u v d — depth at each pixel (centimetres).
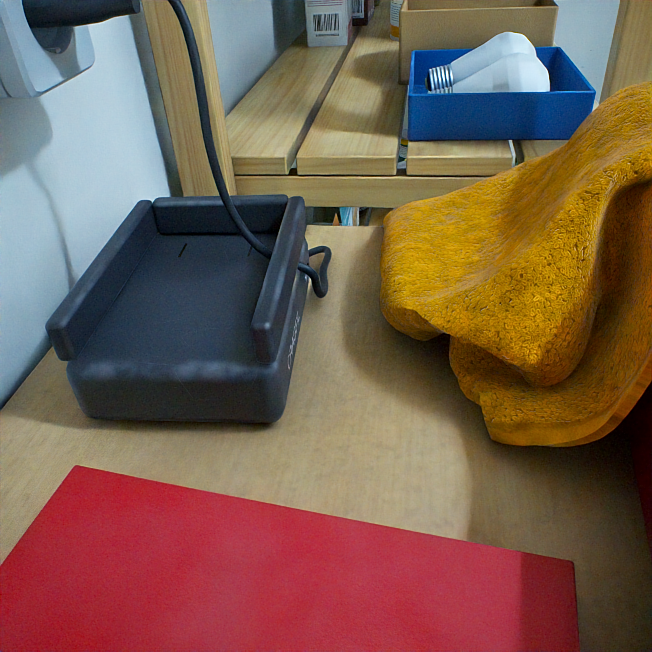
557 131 48.4
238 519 20.7
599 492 23.5
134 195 45.4
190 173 49.9
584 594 20.3
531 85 47.5
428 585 18.4
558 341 24.3
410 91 49.0
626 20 38.0
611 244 26.5
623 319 24.6
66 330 25.0
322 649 17.0
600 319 27.2
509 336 24.4
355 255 39.7
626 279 25.8
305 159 49.6
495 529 22.5
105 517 21.1
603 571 20.9
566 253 24.0
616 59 39.5
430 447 26.0
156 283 30.9
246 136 54.3
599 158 27.2
